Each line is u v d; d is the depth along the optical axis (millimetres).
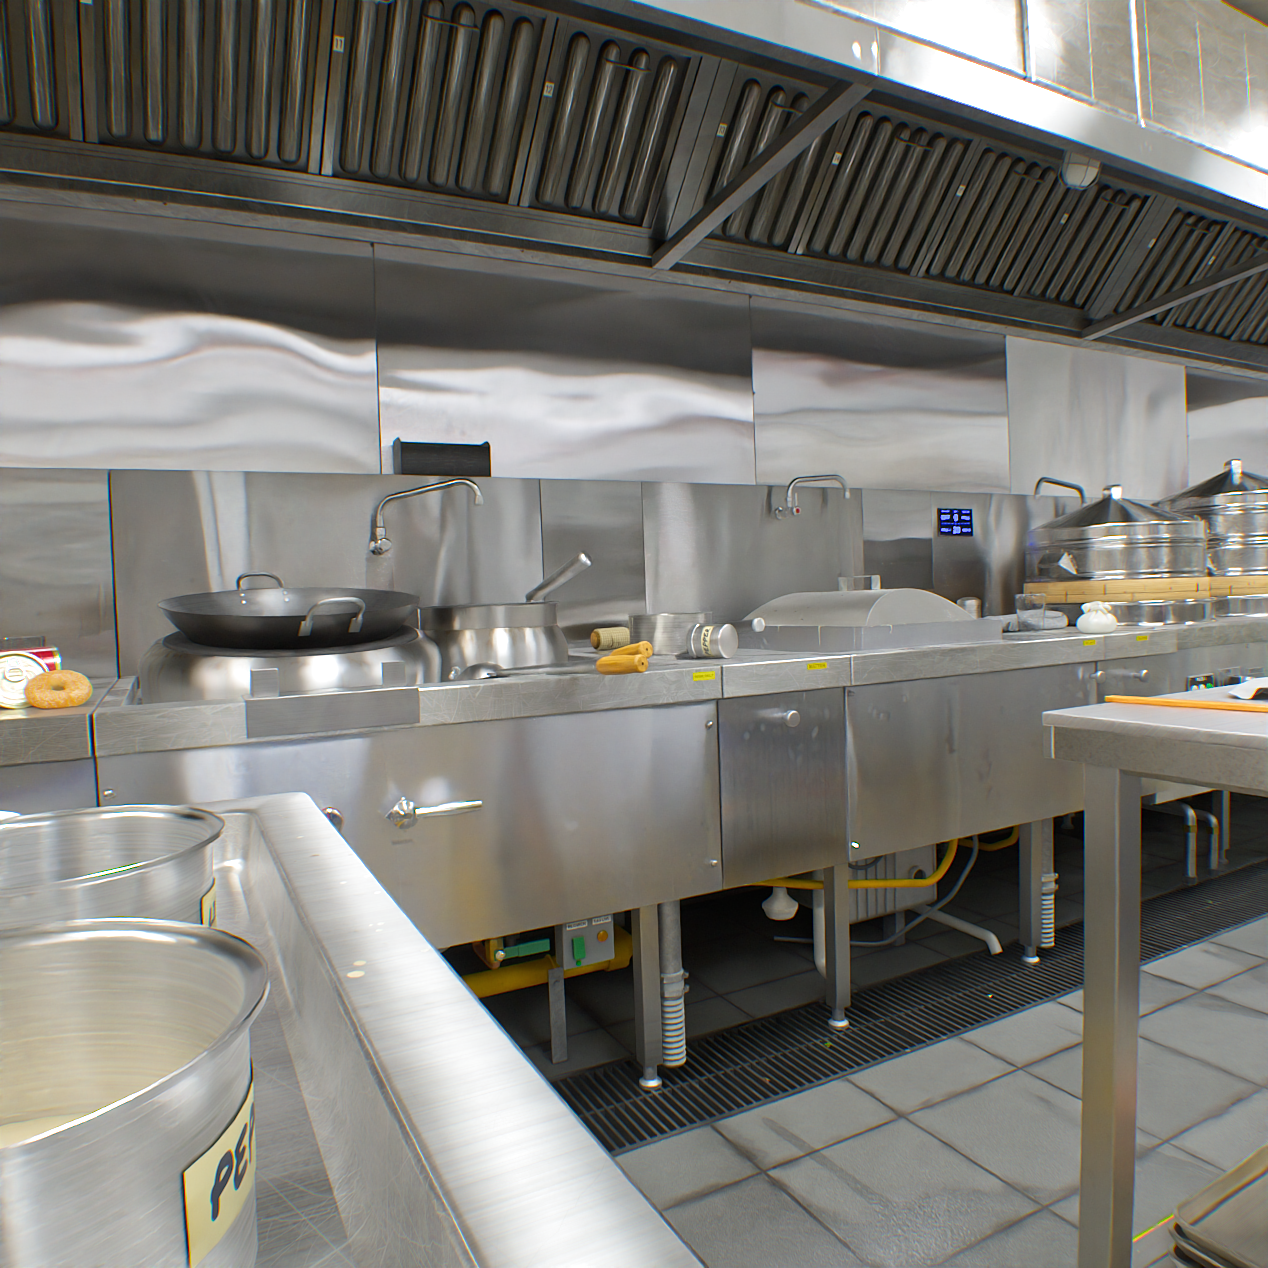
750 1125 1577
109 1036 255
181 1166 178
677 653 2018
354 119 2060
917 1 2351
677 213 2508
